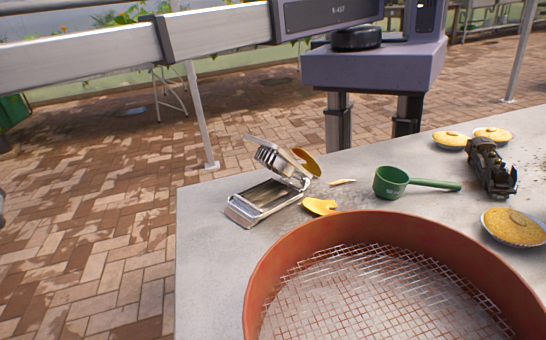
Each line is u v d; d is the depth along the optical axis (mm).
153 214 2006
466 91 3448
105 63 453
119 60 464
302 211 480
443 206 453
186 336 317
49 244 1846
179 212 514
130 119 3914
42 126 4101
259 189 522
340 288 348
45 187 2514
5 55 377
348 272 367
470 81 3759
